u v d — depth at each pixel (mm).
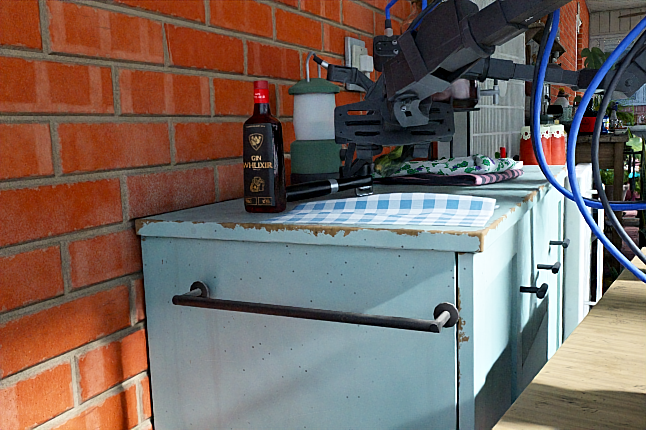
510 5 586
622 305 868
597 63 6013
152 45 878
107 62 807
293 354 780
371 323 662
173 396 871
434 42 649
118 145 824
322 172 1116
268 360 797
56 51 730
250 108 1110
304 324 767
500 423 538
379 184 1244
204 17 983
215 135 1018
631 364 658
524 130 1702
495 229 710
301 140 1125
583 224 1647
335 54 1431
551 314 1498
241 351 812
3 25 668
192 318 839
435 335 698
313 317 691
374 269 719
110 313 818
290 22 1232
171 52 914
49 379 734
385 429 739
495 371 845
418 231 681
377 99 809
